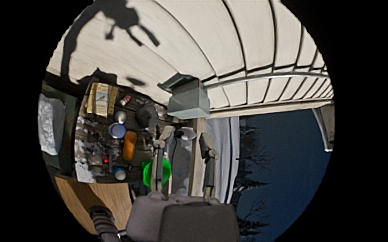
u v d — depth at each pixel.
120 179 0.244
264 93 0.303
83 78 0.201
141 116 0.374
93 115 0.217
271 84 0.219
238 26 0.088
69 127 0.168
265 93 0.302
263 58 0.143
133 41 0.141
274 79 0.190
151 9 0.068
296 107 0.254
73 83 0.197
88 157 0.172
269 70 0.175
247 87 0.290
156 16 0.087
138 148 0.381
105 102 0.224
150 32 0.123
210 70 0.254
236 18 0.072
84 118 0.191
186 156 1.097
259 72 0.196
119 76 0.263
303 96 0.170
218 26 0.106
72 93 0.282
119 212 0.259
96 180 0.169
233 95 0.369
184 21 0.102
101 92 0.208
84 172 0.134
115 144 0.289
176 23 0.112
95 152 0.192
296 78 0.123
